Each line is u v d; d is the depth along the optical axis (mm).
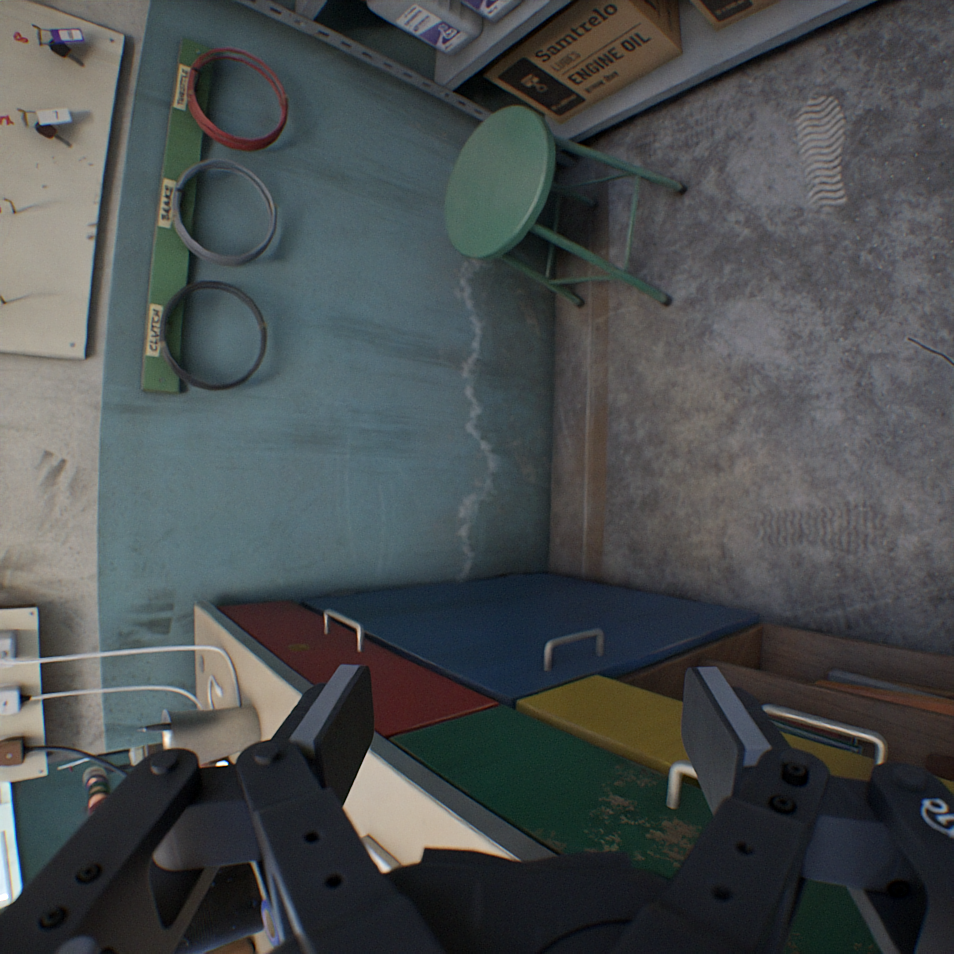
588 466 1410
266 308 1003
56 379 786
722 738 107
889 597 880
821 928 244
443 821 360
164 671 899
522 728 499
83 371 811
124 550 858
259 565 1009
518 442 1423
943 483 822
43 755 734
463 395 1307
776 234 1040
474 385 1328
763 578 1060
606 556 1361
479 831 335
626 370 1326
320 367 1078
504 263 1380
